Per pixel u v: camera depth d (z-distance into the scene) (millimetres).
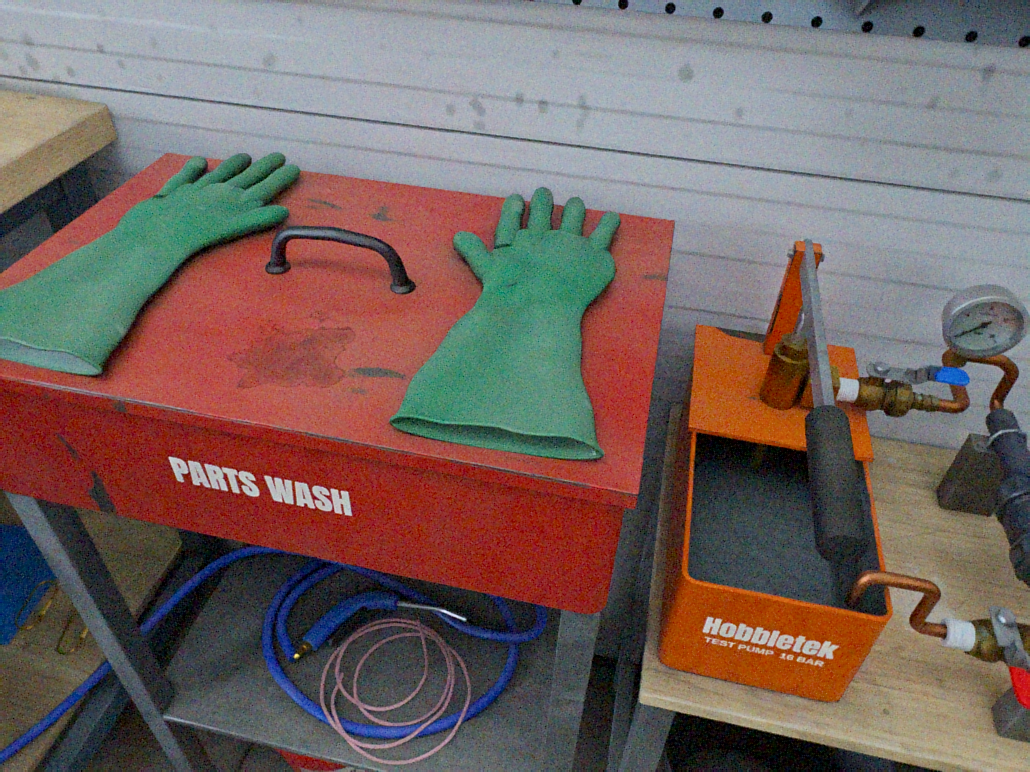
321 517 563
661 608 683
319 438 496
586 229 706
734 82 657
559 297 594
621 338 582
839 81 639
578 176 744
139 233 648
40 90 815
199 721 902
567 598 560
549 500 495
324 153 789
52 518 672
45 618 1112
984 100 624
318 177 768
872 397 667
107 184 876
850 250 731
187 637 983
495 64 692
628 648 1180
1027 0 558
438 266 650
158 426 536
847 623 548
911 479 812
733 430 672
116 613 785
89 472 592
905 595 702
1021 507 634
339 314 594
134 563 1188
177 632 1330
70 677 1046
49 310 557
